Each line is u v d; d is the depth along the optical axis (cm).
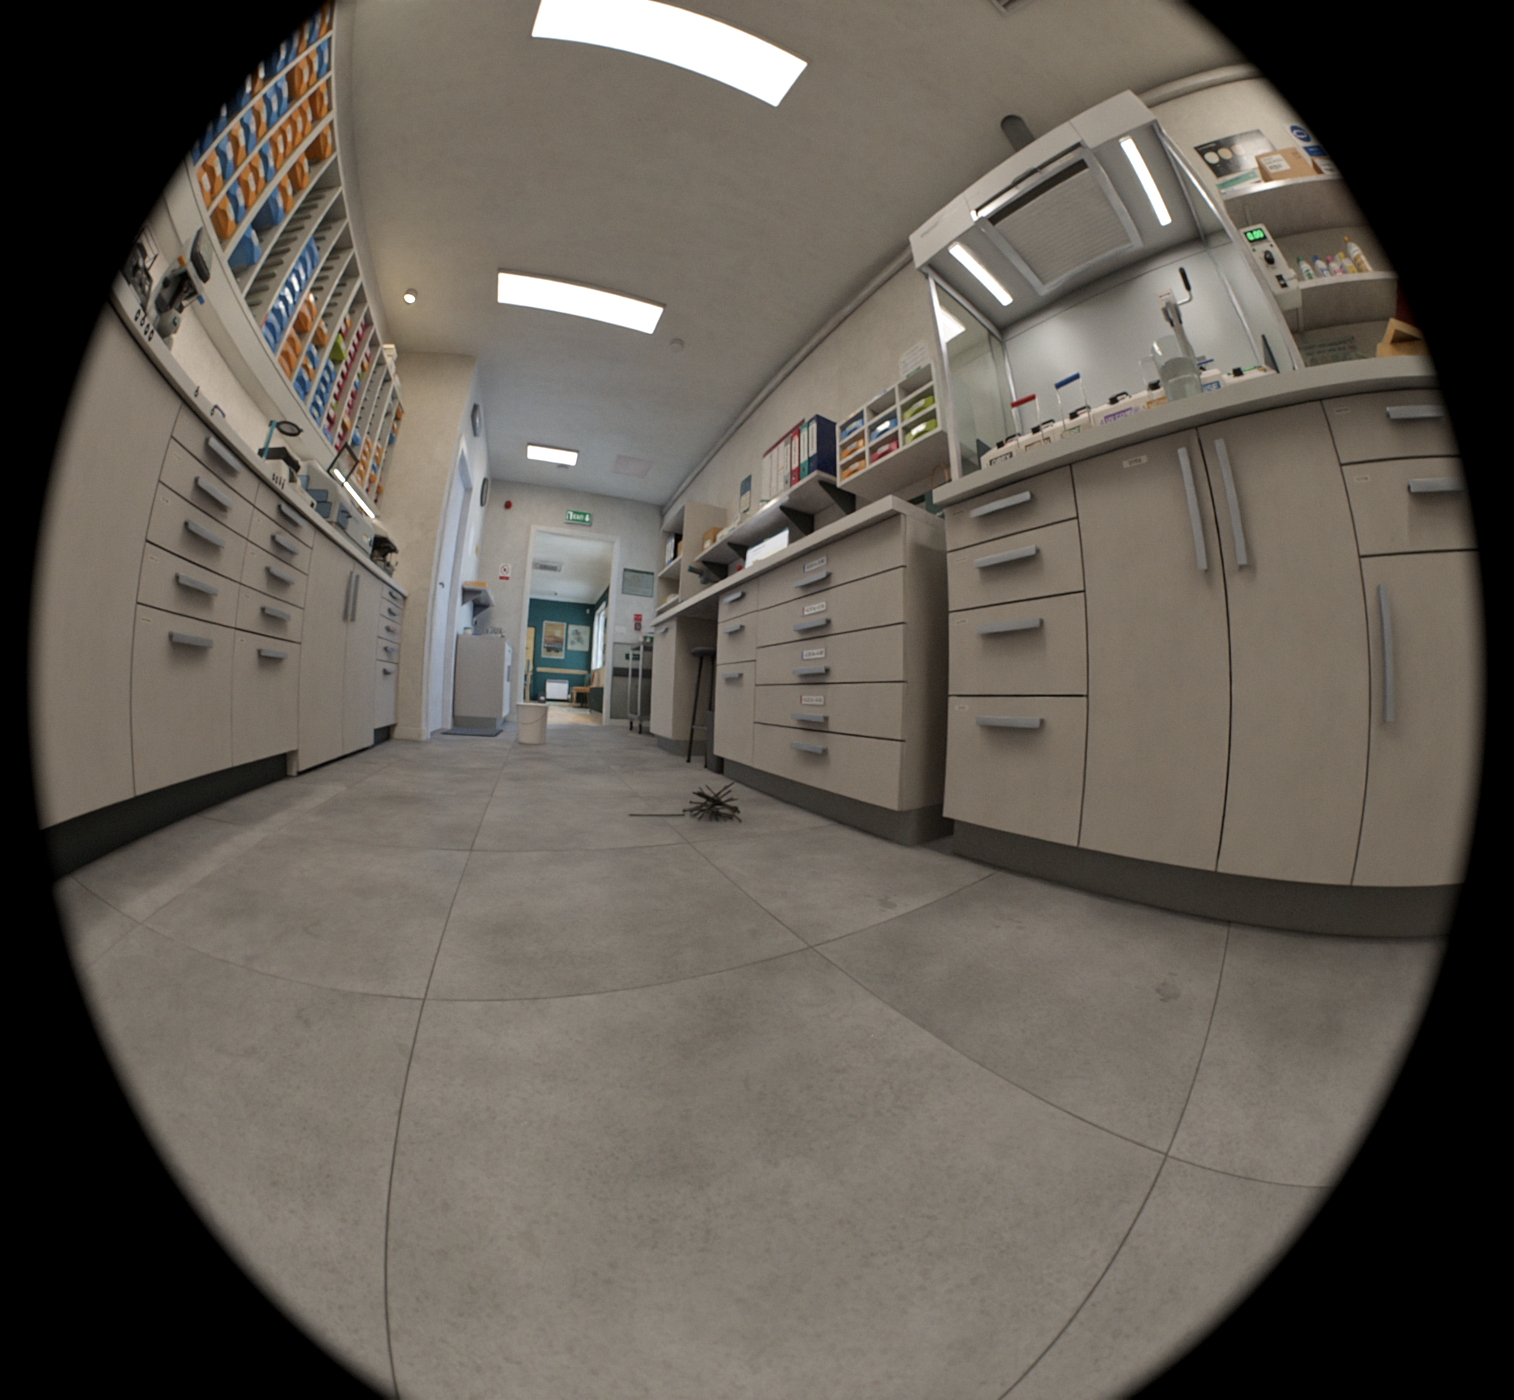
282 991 25.5
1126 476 66.9
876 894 88.2
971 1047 39.8
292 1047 19.6
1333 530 25.9
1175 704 59.1
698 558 364.2
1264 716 41.8
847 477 201.5
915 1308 11.6
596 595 1145.7
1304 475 30.1
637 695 567.2
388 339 207.2
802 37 75.3
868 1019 48.0
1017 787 91.3
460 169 111.7
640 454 448.9
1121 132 37.9
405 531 244.8
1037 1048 36.6
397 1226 10.5
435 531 256.6
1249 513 42.9
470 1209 15.7
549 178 137.1
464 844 94.0
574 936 64.0
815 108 111.3
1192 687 55.9
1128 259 81.6
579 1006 46.8
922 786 122.6
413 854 80.4
